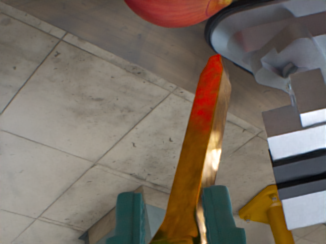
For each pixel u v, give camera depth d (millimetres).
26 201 2129
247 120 571
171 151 2006
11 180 2002
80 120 1792
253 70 441
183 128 1906
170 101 1781
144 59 479
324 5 432
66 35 1486
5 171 1952
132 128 1869
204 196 252
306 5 432
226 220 235
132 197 254
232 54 459
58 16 425
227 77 350
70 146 1895
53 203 2170
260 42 438
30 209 2179
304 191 401
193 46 474
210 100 323
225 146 2027
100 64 1599
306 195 410
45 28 1453
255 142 2032
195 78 508
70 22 432
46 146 1874
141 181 2136
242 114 562
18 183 2024
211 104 320
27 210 2181
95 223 2350
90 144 1903
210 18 447
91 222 2330
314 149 387
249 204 2367
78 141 1880
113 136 1886
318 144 384
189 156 294
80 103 1725
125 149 1956
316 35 433
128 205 249
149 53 474
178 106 1807
